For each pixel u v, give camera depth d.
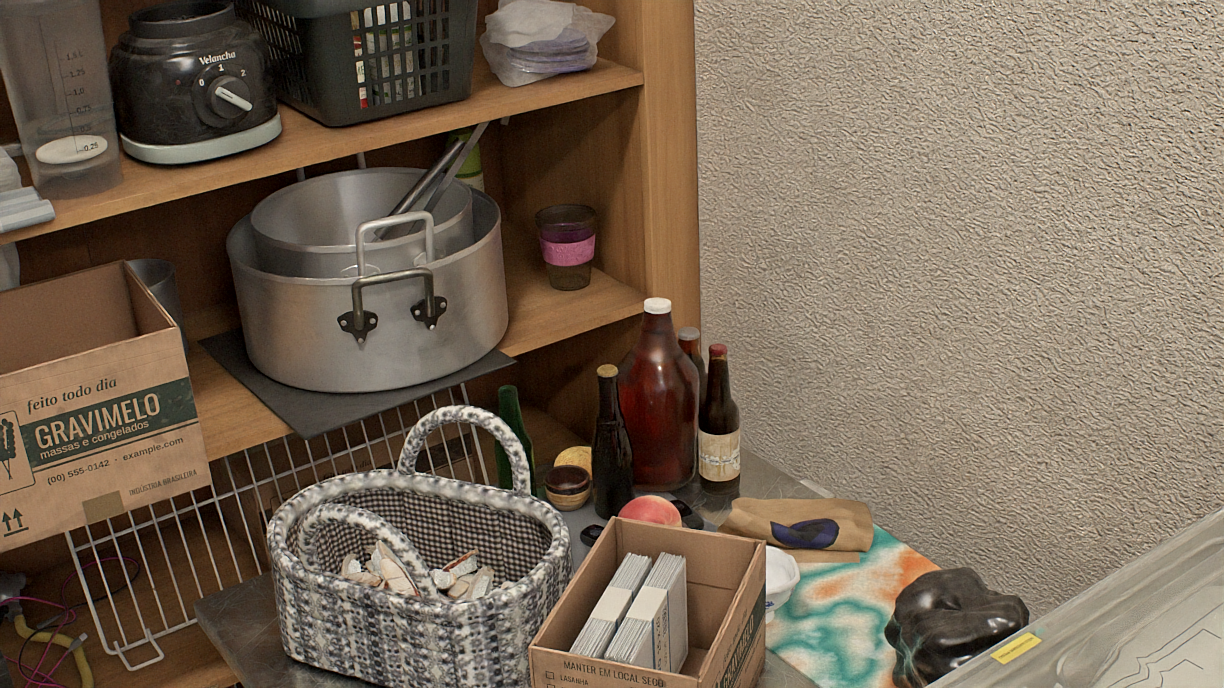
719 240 2.207
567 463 2.053
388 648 1.621
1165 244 1.510
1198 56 1.401
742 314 2.217
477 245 1.979
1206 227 1.458
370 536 1.863
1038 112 1.601
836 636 1.714
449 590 1.776
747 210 2.122
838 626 1.732
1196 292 1.495
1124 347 1.602
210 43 1.715
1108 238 1.573
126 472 1.706
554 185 2.386
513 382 2.721
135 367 1.661
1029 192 1.650
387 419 2.341
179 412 1.716
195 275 2.245
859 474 2.094
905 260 1.867
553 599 1.640
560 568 1.640
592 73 2.068
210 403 1.977
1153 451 1.612
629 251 2.252
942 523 1.969
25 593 2.209
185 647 2.074
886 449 2.023
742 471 2.075
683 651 1.668
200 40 1.708
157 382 1.684
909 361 1.923
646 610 1.533
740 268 2.184
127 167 1.772
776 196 2.054
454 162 2.135
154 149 1.737
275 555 1.648
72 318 1.862
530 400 2.720
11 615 2.097
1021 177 1.654
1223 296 1.467
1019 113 1.625
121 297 1.889
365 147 1.838
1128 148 1.511
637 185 2.172
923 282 1.851
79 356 1.617
